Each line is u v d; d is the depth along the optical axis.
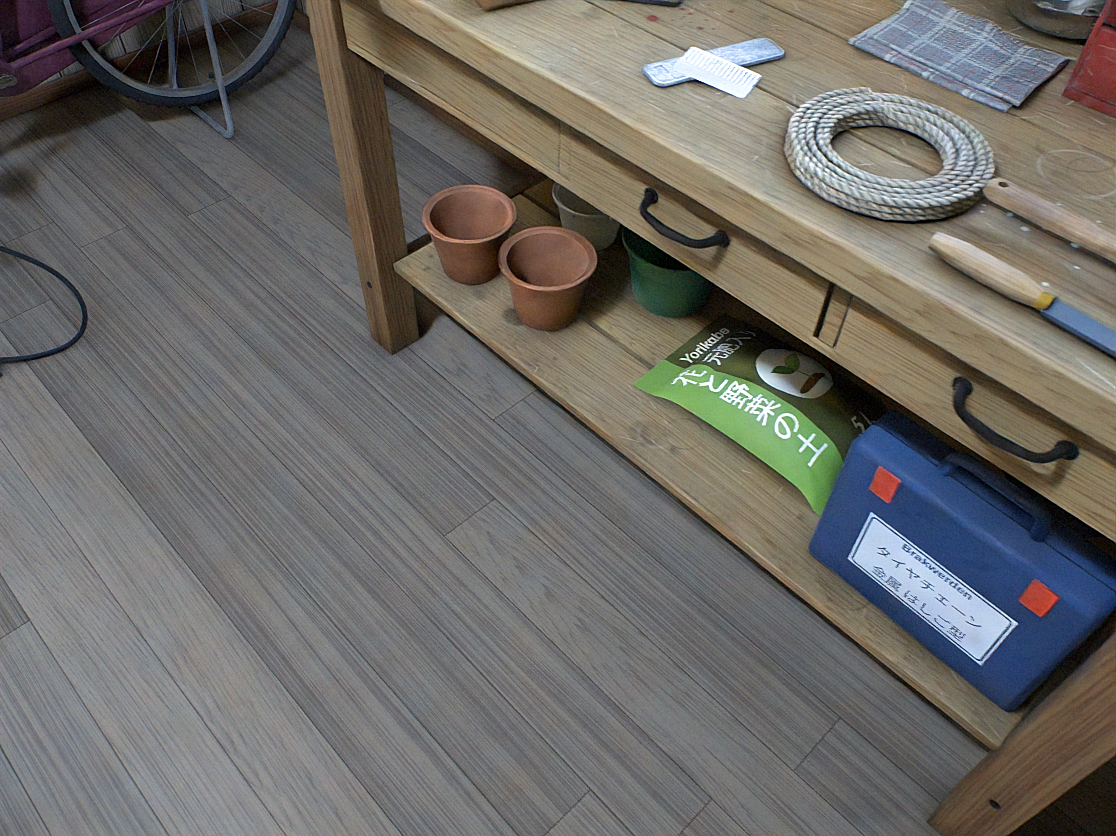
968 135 0.921
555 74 1.027
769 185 0.900
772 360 1.501
